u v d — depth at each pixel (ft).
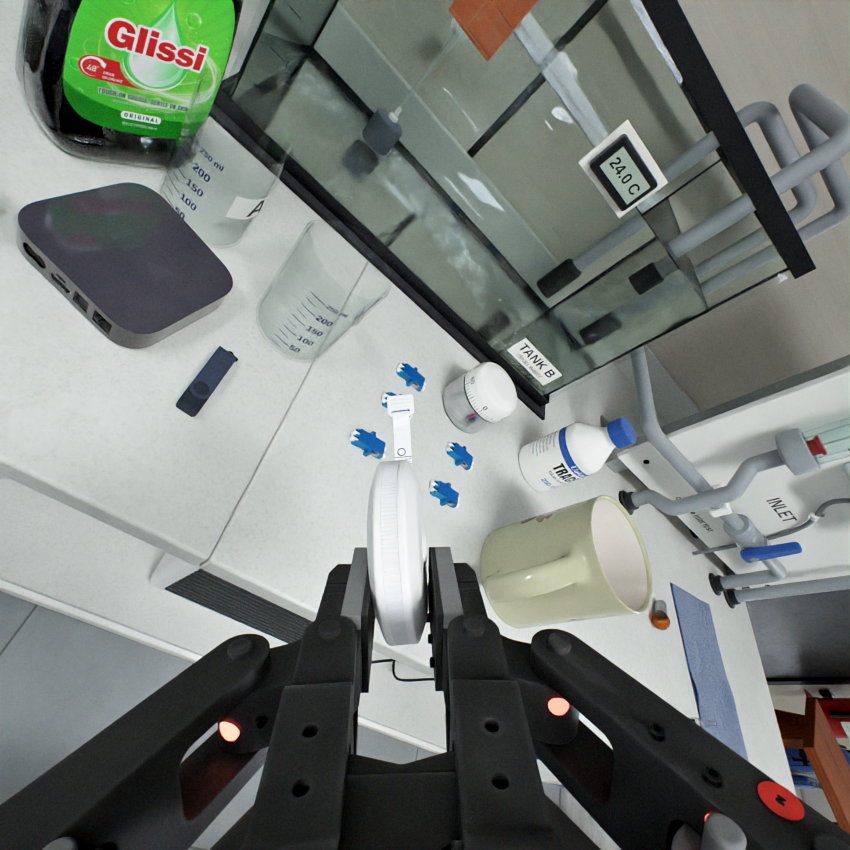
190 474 0.947
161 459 0.920
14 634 2.421
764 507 2.297
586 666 0.306
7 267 0.866
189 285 1.029
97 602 2.270
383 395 1.426
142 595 2.406
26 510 2.222
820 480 2.081
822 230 1.979
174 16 0.892
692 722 0.265
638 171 1.271
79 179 1.031
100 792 0.220
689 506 2.047
